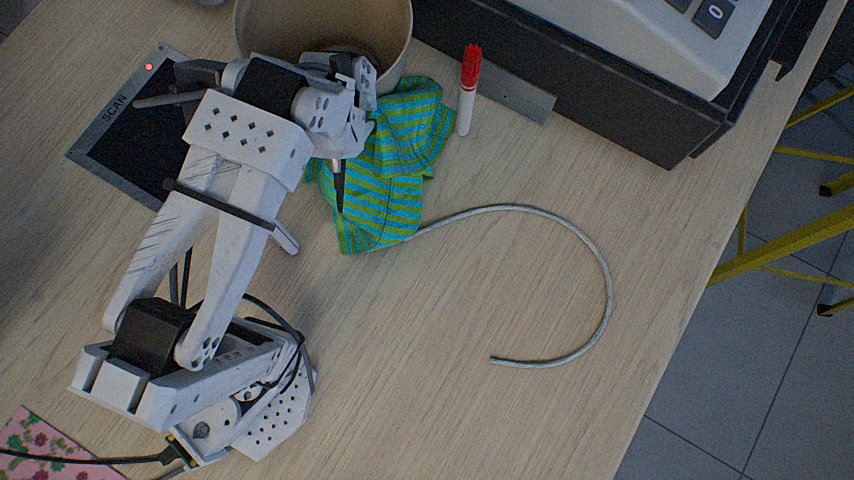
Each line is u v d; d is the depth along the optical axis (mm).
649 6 416
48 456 478
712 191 539
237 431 435
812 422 1359
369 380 494
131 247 527
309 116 267
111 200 540
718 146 552
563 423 484
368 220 491
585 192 540
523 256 523
